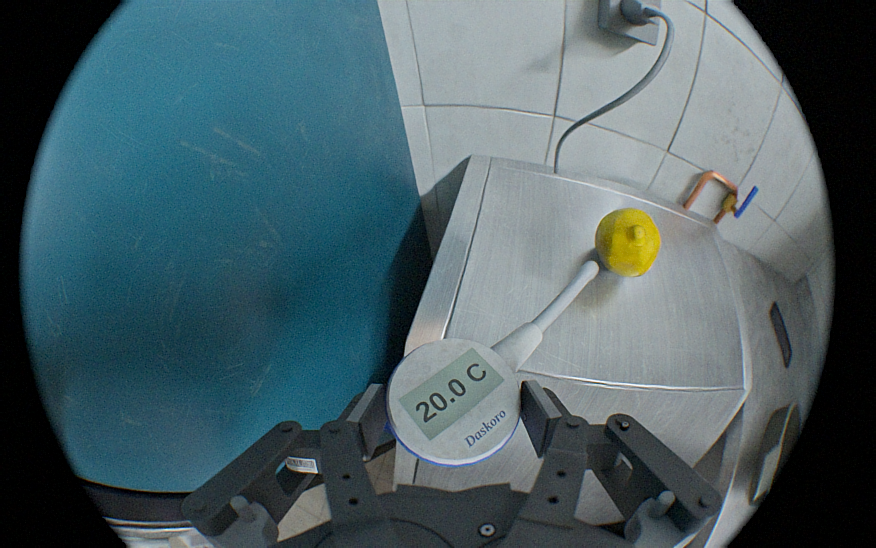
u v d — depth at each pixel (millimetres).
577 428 61
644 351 174
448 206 516
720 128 126
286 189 179
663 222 251
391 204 379
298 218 202
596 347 190
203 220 113
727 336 142
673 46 93
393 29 224
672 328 176
